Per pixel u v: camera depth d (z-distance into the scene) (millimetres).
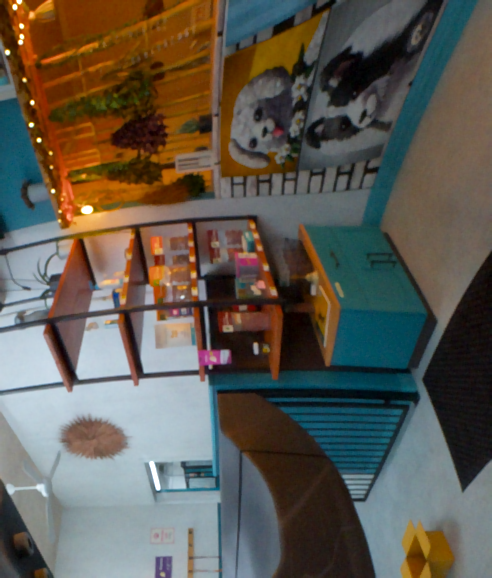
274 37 1603
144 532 5875
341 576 70
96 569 5783
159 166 2107
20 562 103
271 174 2048
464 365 1580
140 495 5831
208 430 4493
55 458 5150
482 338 1435
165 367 3723
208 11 3010
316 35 1602
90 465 5250
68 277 2284
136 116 1875
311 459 91
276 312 1799
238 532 120
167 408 4230
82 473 5423
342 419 2454
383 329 1863
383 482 2811
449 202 1579
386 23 1592
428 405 1989
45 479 4436
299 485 85
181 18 3094
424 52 1663
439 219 1642
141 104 1820
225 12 1574
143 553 5752
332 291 1853
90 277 2737
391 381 2144
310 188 2085
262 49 1626
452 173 1569
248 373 2260
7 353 3630
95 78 3373
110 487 5692
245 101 1752
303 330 2412
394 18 1586
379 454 2707
